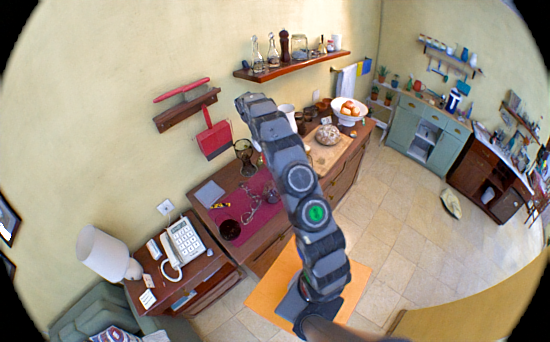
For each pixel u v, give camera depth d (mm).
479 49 720
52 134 260
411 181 1812
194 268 708
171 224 873
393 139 2099
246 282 1283
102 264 403
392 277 1149
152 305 551
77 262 437
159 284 634
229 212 789
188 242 764
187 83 628
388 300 1018
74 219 417
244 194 853
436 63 1341
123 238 673
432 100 1409
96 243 404
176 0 389
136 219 708
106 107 420
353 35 1291
